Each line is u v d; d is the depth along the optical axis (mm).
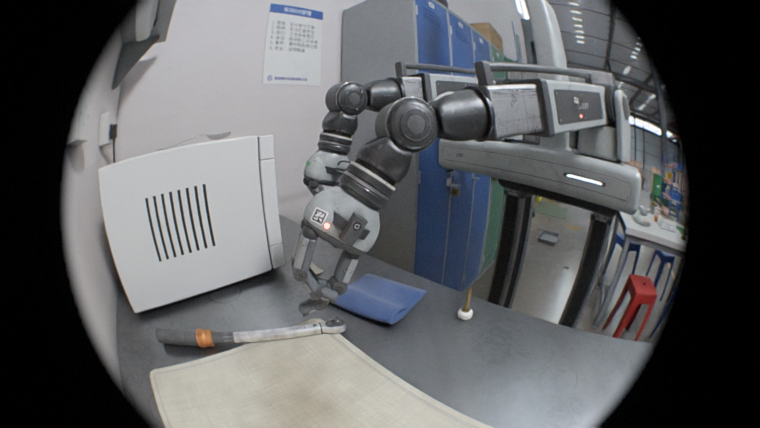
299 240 307
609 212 508
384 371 280
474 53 1302
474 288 1896
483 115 292
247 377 246
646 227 890
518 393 215
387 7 951
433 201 1205
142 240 296
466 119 288
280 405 215
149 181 296
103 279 265
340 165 466
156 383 170
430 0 940
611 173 347
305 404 222
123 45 328
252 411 196
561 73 339
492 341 318
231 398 206
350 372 278
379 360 303
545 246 2503
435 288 466
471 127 295
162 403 143
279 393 232
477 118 291
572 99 313
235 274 440
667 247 669
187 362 238
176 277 350
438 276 1400
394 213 1190
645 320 670
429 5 937
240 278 449
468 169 685
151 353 223
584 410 134
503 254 911
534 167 513
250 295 430
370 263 565
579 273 636
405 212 1146
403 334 352
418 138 279
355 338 345
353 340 341
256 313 382
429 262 1291
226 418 173
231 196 415
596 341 246
